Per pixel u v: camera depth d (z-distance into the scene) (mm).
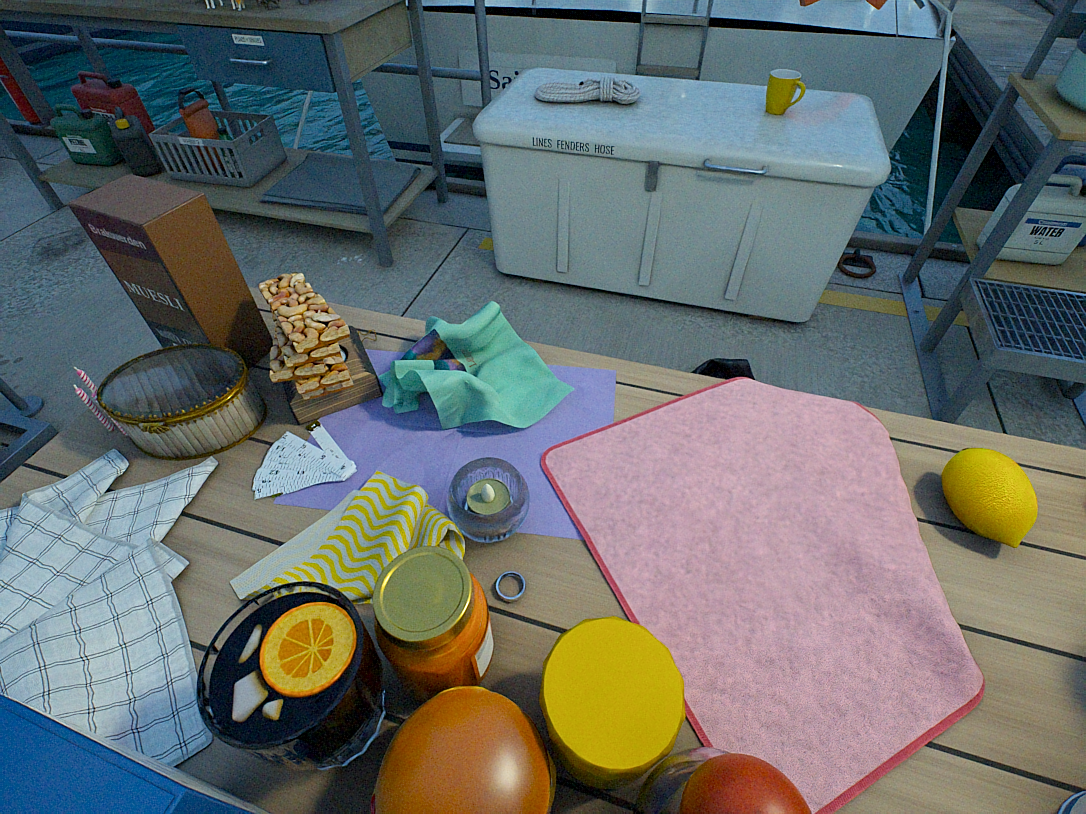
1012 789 346
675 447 534
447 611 325
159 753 362
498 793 286
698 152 1600
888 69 2766
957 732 367
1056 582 437
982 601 428
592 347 1896
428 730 309
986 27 4567
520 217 1951
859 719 372
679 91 1882
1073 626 413
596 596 436
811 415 559
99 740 214
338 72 1742
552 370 614
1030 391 1720
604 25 2948
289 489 507
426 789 287
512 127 1721
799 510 481
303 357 498
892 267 2197
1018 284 1607
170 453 530
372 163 2490
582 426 557
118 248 517
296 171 2470
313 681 292
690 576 444
